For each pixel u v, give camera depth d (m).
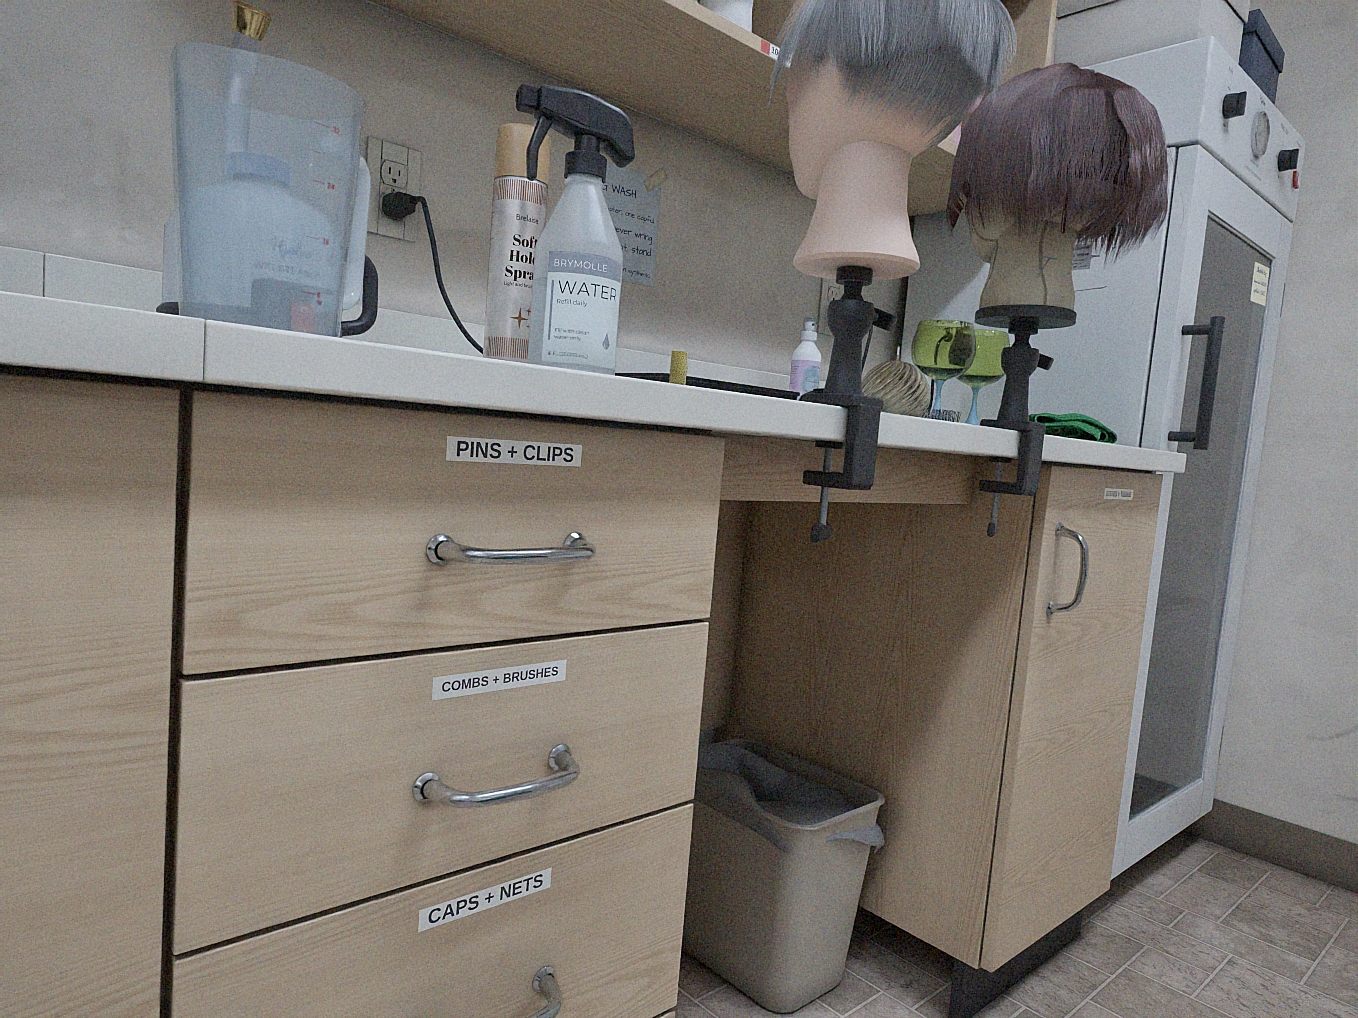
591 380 0.615
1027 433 1.035
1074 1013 1.331
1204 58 1.432
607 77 1.229
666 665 0.739
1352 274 1.818
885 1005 1.314
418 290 1.151
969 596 1.261
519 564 0.580
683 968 1.364
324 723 0.547
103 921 0.477
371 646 0.561
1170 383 1.482
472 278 1.200
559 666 0.663
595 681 0.689
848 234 0.779
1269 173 1.691
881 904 1.370
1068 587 1.257
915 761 1.326
